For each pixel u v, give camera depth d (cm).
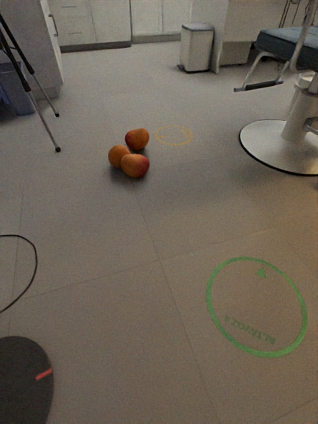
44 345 62.4
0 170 113.5
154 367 59.3
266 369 59.1
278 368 59.3
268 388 56.4
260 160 118.8
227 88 188.0
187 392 55.8
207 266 79.2
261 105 166.8
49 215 94.0
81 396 55.1
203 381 57.4
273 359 60.6
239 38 198.1
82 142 130.9
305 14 199.7
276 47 93.8
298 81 141.9
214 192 103.9
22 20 135.2
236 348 62.4
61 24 234.4
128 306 69.8
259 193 103.8
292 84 197.0
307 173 112.0
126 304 70.2
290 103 154.6
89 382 57.0
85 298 71.3
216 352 61.7
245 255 82.2
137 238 86.8
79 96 174.6
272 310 69.3
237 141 133.0
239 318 67.7
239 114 156.3
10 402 52.5
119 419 52.3
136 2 253.5
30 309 68.8
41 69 156.7
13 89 139.6
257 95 179.1
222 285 74.6
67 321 66.7
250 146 126.9
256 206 98.4
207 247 84.4
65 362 59.8
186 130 140.7
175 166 116.4
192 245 84.9
